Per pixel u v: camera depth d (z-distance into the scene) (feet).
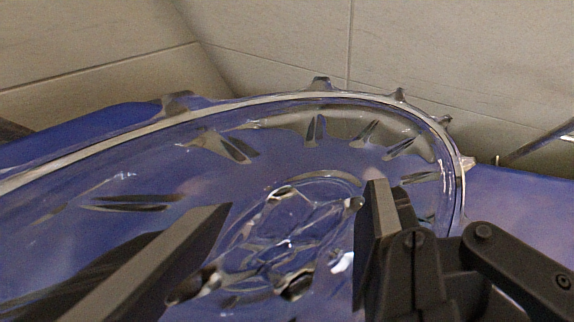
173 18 1.038
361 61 1.275
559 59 1.215
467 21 1.038
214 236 0.179
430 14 1.014
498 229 0.192
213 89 1.424
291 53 1.240
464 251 0.168
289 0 0.979
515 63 1.250
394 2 0.971
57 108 0.862
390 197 0.224
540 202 0.971
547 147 2.162
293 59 1.279
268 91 1.544
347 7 0.998
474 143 2.139
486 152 2.311
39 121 0.838
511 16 1.009
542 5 0.961
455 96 1.524
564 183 1.128
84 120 0.580
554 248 0.828
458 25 1.057
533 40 1.115
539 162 2.499
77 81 0.871
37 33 0.732
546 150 2.222
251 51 1.237
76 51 0.828
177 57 1.140
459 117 1.751
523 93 1.473
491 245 0.172
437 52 1.201
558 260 0.797
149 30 0.984
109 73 0.942
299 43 1.179
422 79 1.388
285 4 0.995
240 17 1.058
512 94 1.486
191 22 1.090
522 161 2.490
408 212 0.217
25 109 0.794
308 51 1.224
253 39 1.166
